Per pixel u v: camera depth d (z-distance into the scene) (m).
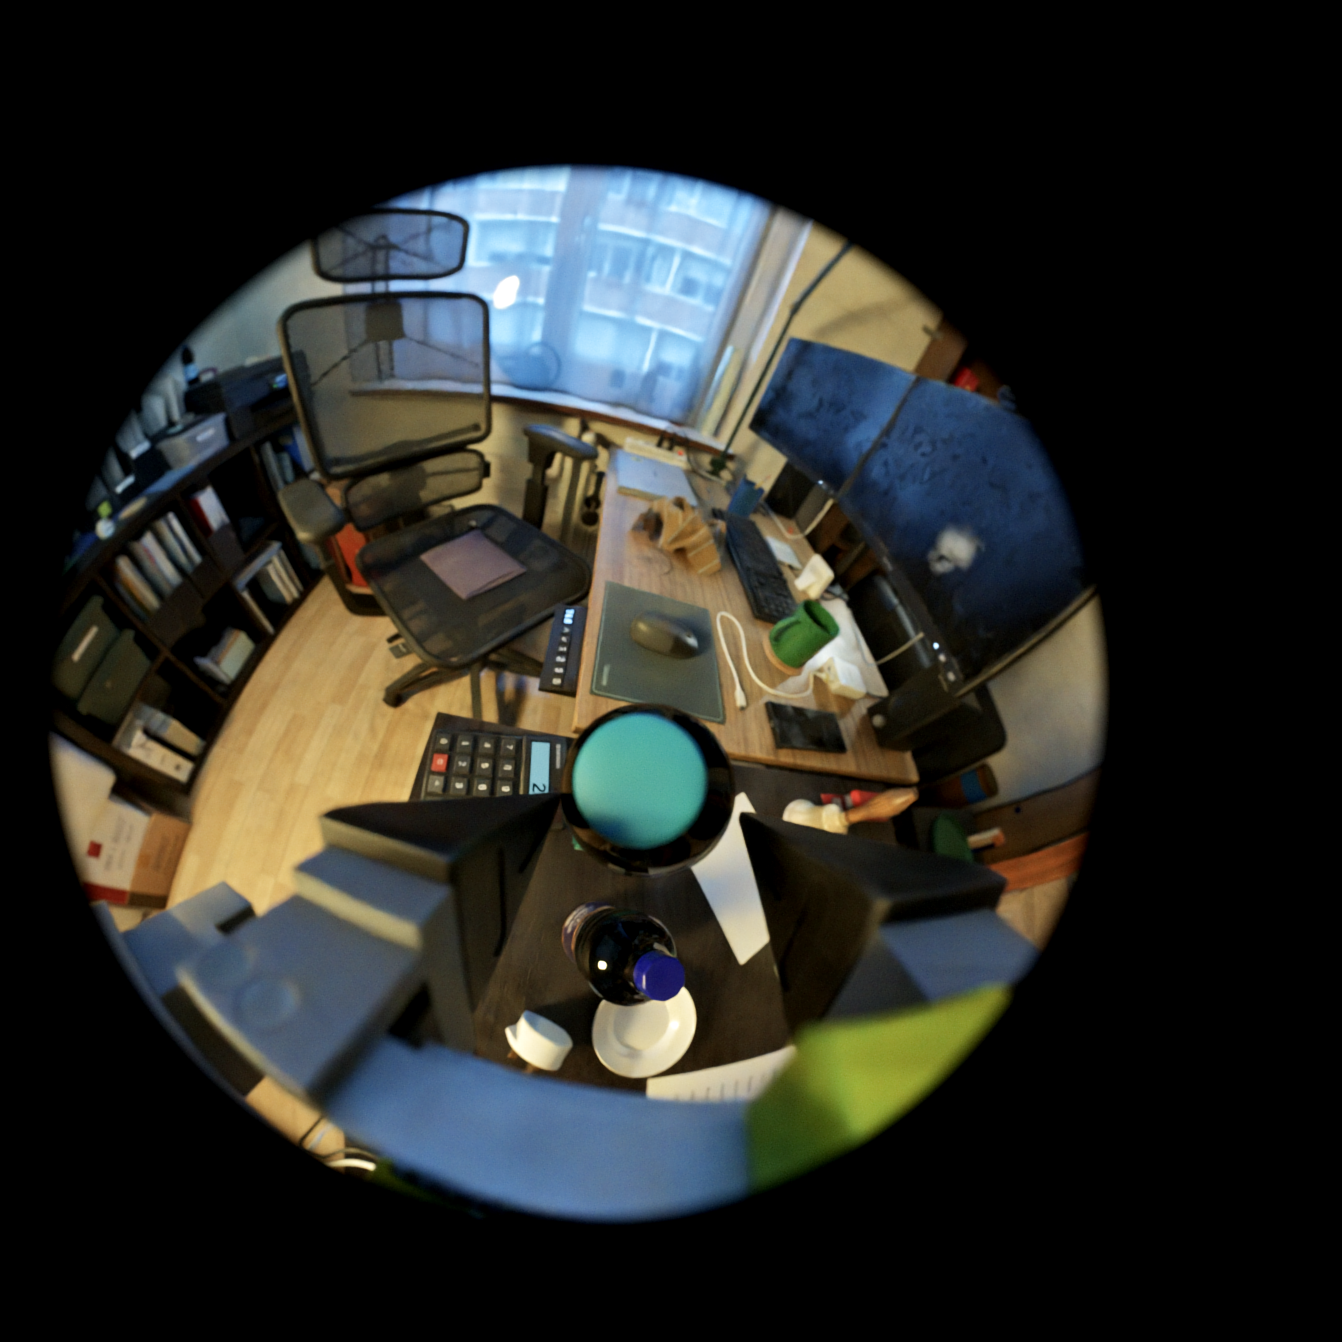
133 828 0.470
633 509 0.694
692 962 0.262
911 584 0.343
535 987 0.233
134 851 0.460
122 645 0.457
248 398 0.592
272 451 0.825
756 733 0.422
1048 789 0.619
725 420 0.959
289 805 0.847
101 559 0.335
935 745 0.693
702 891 0.302
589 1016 0.225
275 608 1.175
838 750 0.426
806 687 0.495
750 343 0.743
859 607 1.011
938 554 0.296
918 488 0.328
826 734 0.436
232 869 0.690
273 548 1.028
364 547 0.729
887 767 0.442
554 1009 0.224
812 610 0.476
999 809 0.824
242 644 0.988
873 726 0.474
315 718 1.016
